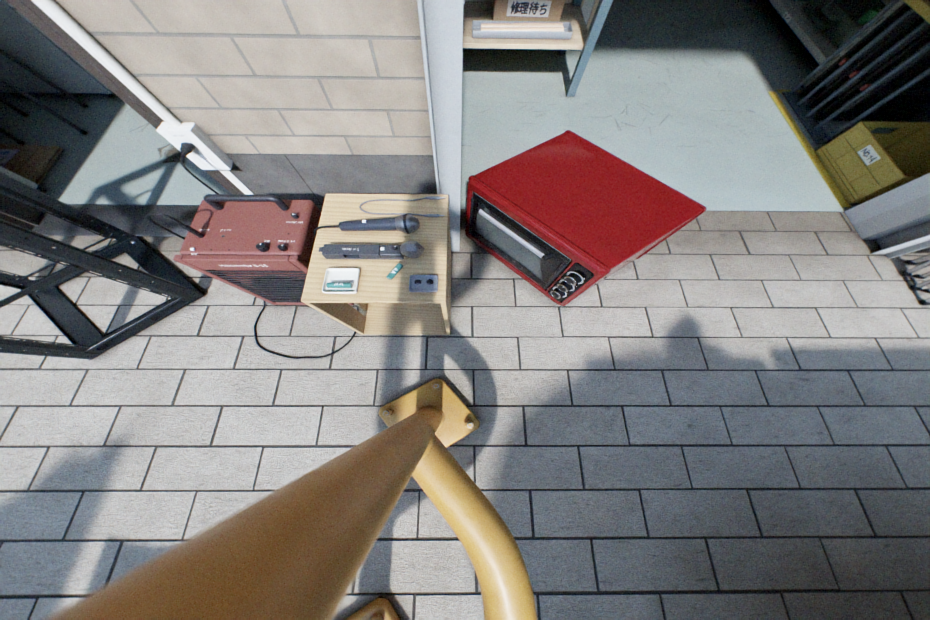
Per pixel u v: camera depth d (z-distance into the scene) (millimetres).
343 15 462
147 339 970
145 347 961
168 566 97
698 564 756
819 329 1011
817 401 918
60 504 790
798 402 916
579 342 983
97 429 863
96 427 865
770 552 767
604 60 1610
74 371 927
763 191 1253
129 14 461
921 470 846
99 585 726
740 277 1088
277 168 784
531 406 905
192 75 551
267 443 854
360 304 938
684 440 870
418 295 610
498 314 1020
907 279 1093
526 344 978
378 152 732
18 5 453
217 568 99
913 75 1221
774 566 756
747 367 957
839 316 1031
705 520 793
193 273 1068
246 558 106
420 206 702
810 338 998
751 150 1349
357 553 154
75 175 1243
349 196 711
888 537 785
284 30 482
